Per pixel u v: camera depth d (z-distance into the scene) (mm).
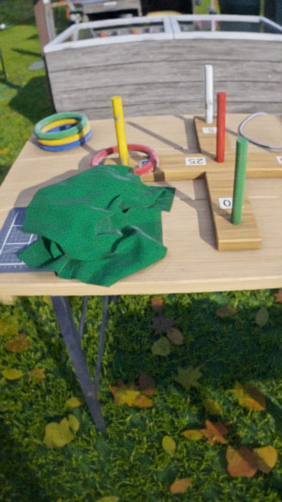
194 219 636
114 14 4343
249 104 2233
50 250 578
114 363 1242
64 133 830
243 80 2123
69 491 919
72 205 564
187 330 1326
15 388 1191
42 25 2499
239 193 542
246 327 1334
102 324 1163
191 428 1063
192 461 950
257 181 709
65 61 2071
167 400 1123
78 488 927
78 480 948
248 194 679
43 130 903
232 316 1352
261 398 1091
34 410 1118
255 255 561
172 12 4051
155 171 720
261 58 2010
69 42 2017
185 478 930
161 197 684
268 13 3988
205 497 882
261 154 745
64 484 937
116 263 556
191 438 1018
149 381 1176
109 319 1381
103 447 1033
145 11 4309
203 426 1064
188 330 1351
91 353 1296
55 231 557
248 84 2139
